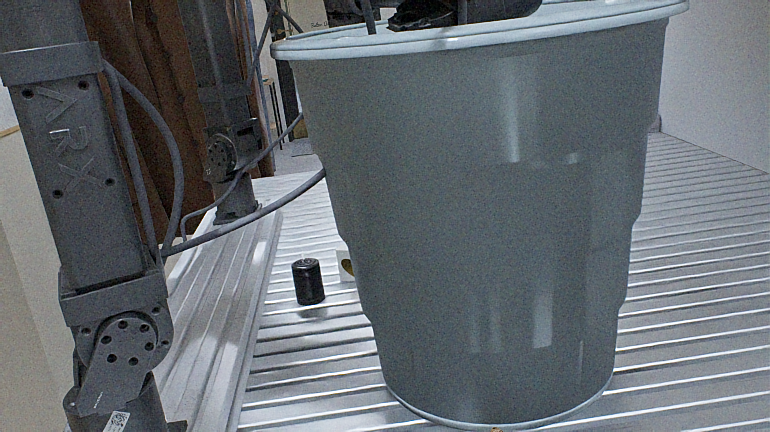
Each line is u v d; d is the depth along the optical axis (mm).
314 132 489
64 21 371
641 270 770
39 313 1472
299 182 1350
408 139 421
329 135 466
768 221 868
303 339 708
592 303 488
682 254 802
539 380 502
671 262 780
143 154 1760
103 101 394
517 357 489
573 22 372
